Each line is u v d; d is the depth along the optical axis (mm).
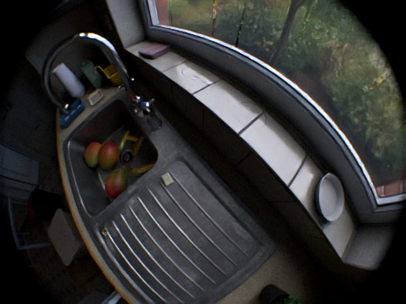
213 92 284
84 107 457
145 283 245
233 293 239
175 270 271
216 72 315
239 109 267
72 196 323
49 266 633
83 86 481
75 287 632
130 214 325
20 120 468
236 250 296
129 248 285
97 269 794
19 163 747
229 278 263
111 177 428
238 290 243
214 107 266
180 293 242
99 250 265
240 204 337
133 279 248
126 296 215
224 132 283
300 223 237
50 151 1027
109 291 739
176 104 407
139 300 213
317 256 237
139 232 308
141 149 575
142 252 286
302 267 253
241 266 277
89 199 363
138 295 222
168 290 243
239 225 322
